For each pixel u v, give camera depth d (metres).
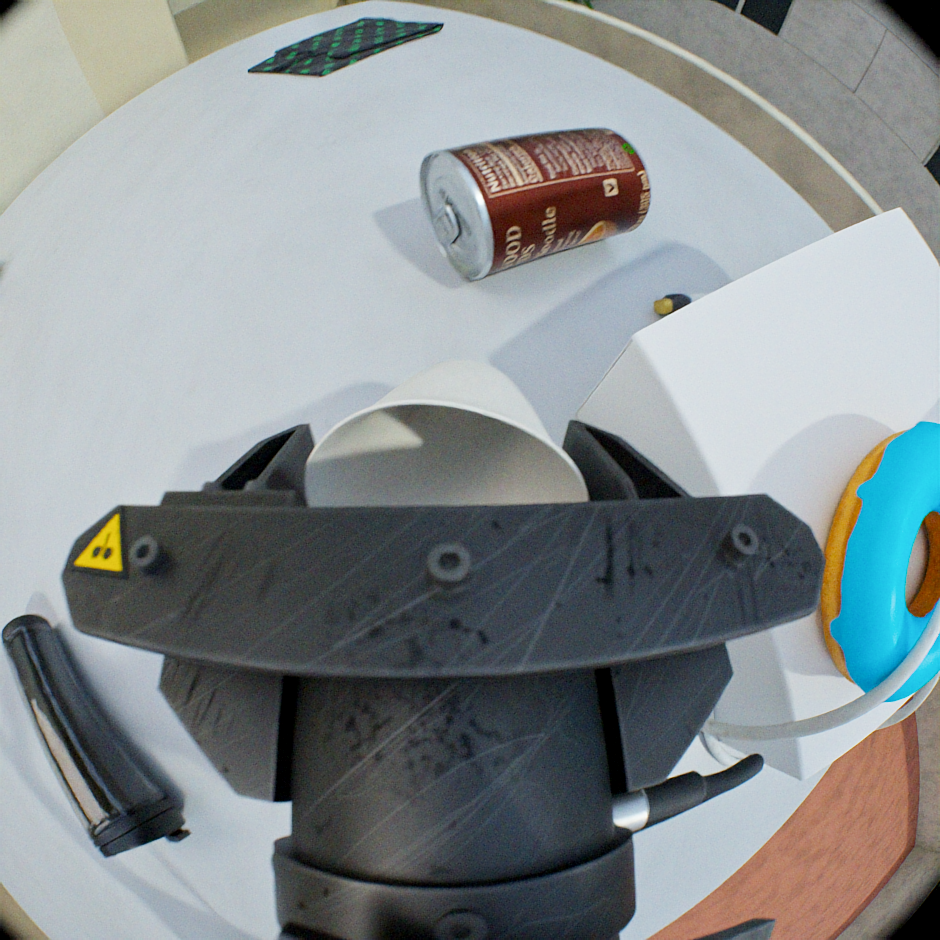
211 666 0.064
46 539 0.184
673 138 0.288
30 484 0.192
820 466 0.106
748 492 0.116
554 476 0.116
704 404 0.123
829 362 0.105
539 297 0.224
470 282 0.226
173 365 0.213
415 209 0.242
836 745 0.087
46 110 0.234
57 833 0.117
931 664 0.053
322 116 0.280
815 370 0.108
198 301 0.224
